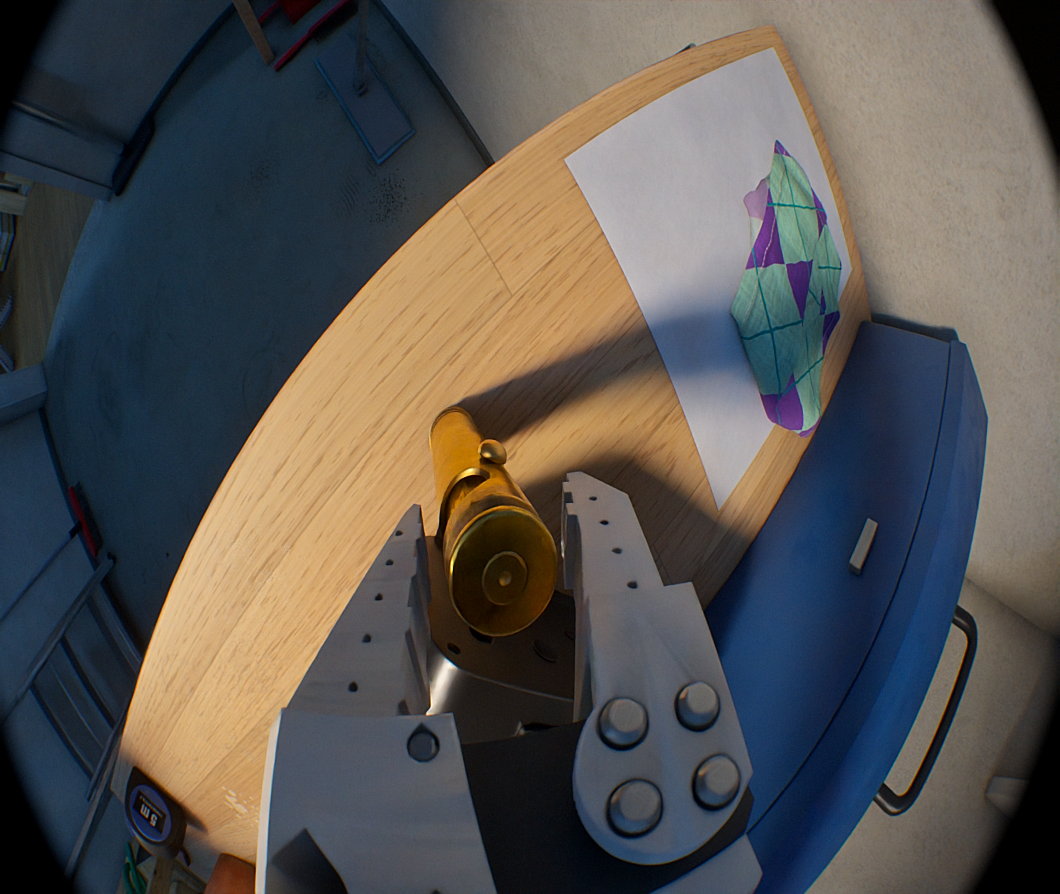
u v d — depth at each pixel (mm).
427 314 148
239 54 627
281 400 136
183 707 132
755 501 218
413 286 145
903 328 211
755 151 177
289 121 770
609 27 349
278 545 144
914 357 164
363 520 154
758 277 176
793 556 189
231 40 591
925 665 83
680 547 203
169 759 128
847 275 224
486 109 767
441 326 150
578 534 92
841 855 128
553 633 143
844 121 171
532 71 542
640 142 158
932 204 113
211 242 758
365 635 64
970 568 147
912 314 191
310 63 743
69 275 432
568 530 95
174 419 797
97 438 639
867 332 225
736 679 169
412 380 151
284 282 867
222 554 135
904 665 89
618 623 52
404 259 142
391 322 145
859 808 75
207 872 147
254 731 151
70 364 511
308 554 149
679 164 165
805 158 192
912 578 104
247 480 135
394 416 151
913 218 144
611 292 167
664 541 199
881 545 135
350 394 144
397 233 938
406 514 98
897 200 155
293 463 141
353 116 816
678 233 171
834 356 229
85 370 569
